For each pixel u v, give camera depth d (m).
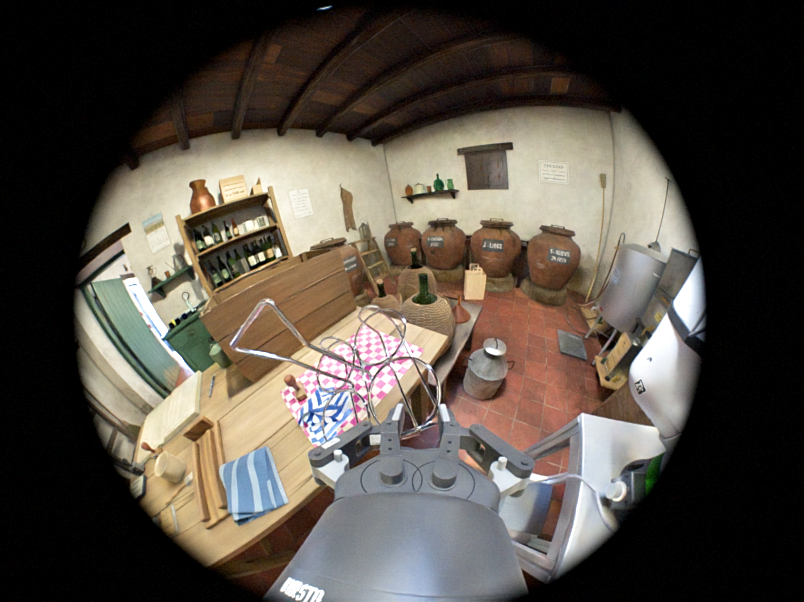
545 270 1.515
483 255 1.976
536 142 1.066
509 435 0.704
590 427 0.152
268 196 1.231
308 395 0.371
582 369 0.835
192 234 0.948
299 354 0.514
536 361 1.074
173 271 0.881
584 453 0.123
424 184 2.558
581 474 0.098
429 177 2.418
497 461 0.065
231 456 0.210
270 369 0.453
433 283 1.199
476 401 0.963
